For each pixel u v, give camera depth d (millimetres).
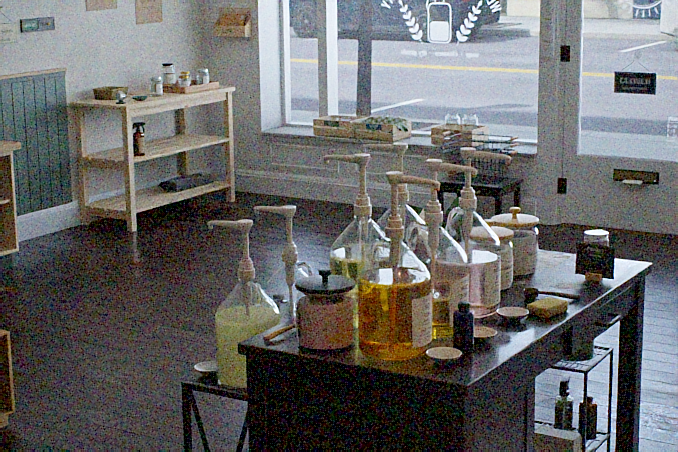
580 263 3609
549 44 8068
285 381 3052
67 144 8338
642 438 4820
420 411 2872
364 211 3146
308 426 3088
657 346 5878
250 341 3089
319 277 3071
